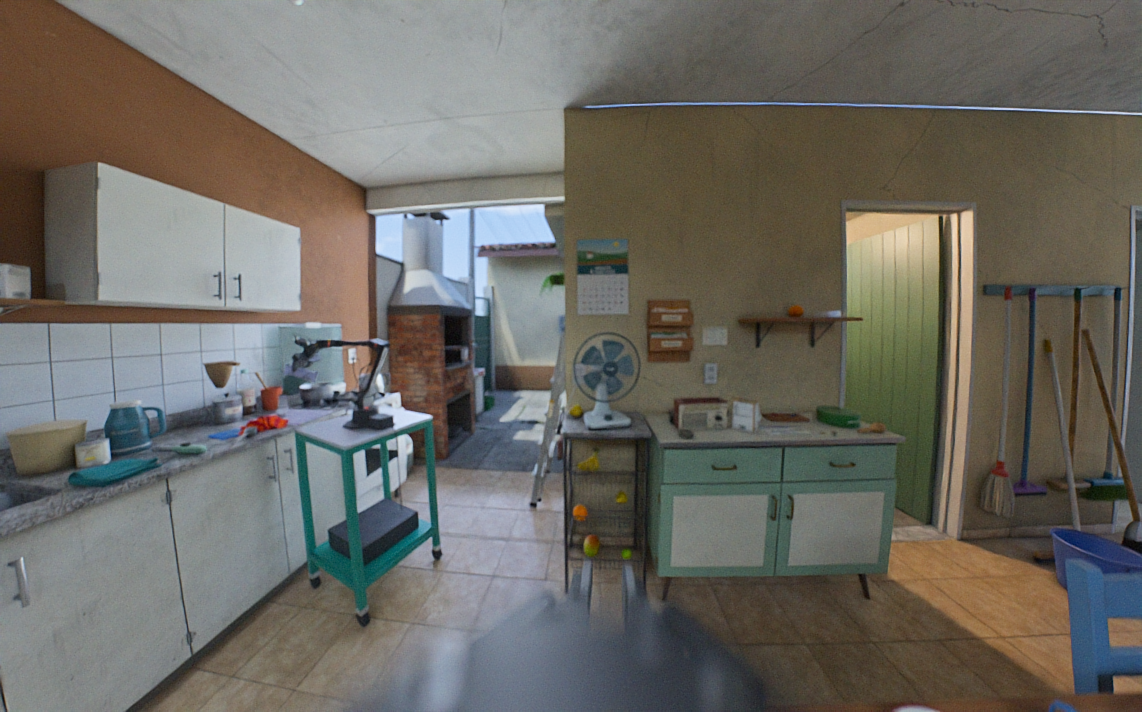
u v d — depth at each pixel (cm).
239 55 116.5
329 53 120.3
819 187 155.5
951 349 160.6
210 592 98.7
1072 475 136.9
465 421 357.9
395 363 286.6
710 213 160.4
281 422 136.1
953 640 102.9
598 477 169.5
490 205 253.9
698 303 162.5
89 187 86.1
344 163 210.0
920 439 174.8
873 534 120.2
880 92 142.2
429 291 290.4
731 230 159.9
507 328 608.0
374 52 121.9
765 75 136.8
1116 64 113.1
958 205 149.6
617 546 169.3
